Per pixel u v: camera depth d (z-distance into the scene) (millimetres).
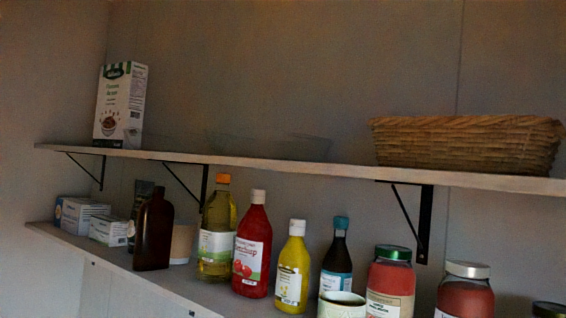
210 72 1214
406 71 795
